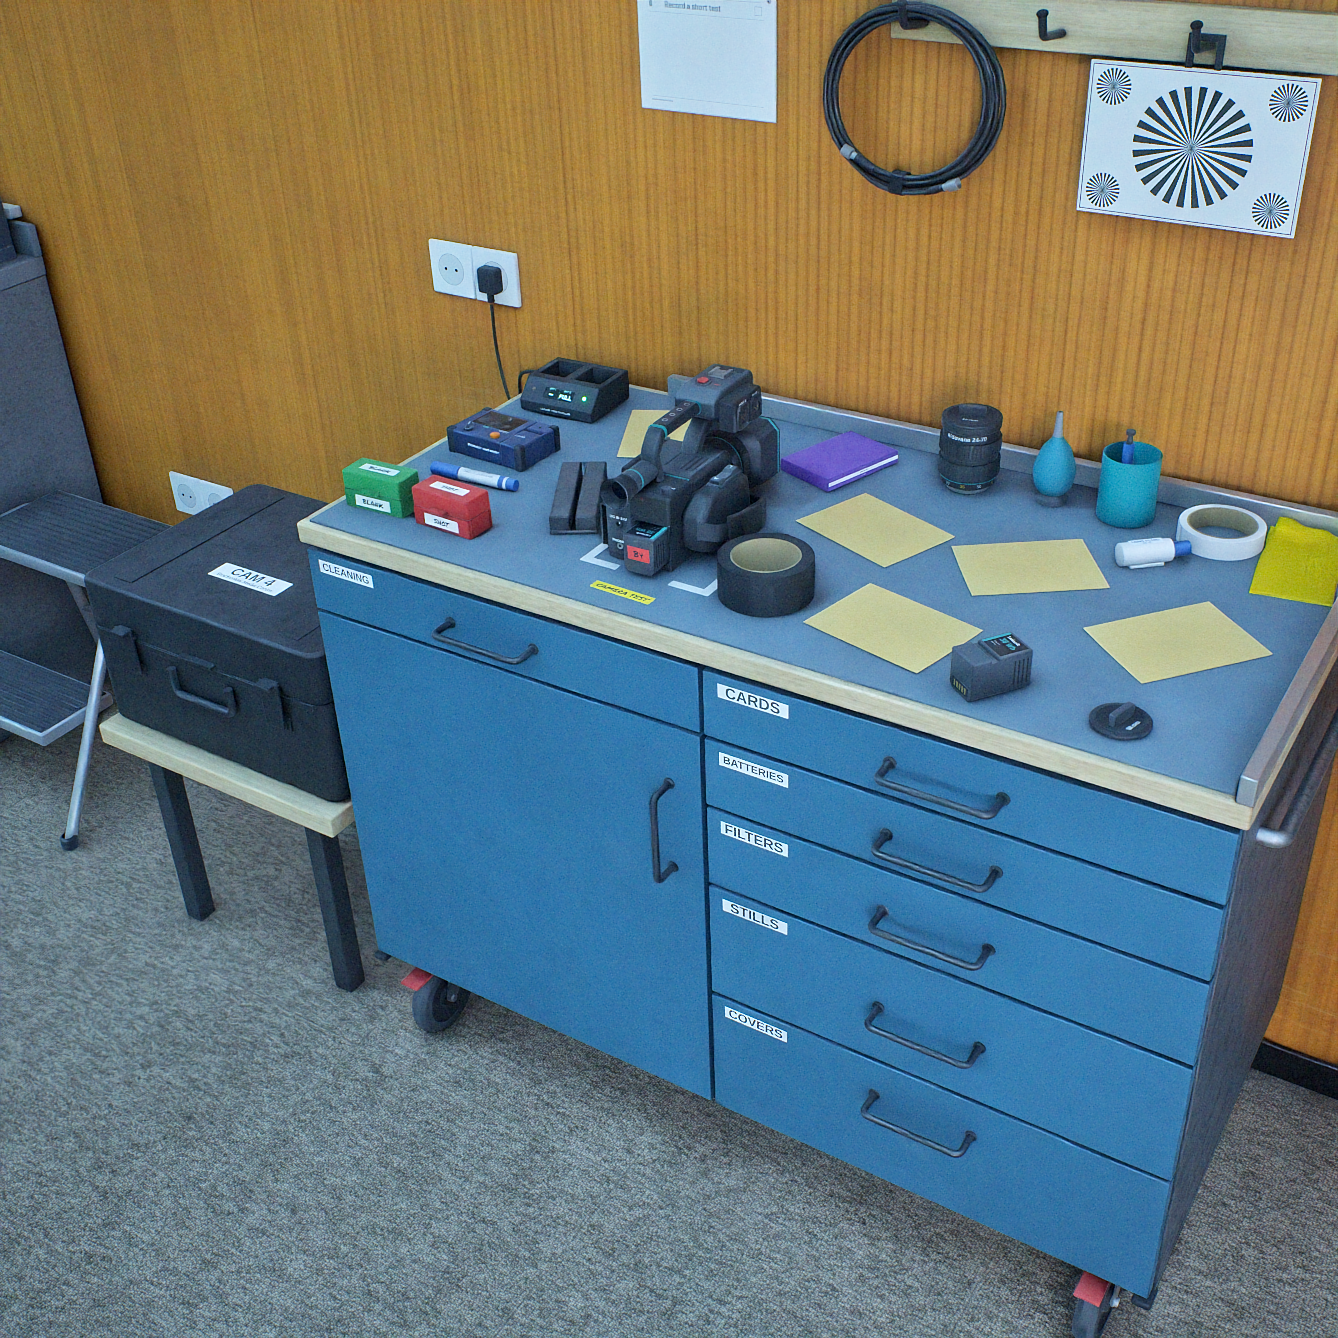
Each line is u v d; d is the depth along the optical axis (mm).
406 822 2221
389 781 2197
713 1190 2223
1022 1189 1893
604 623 1817
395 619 2022
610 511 1883
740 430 1920
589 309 2386
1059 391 2038
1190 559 1868
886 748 1681
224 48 2534
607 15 2133
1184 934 1586
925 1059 1877
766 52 2031
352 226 2567
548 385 2283
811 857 1820
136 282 2925
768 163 2108
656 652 1807
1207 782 1502
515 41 2231
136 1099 2401
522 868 2126
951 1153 1872
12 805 3042
